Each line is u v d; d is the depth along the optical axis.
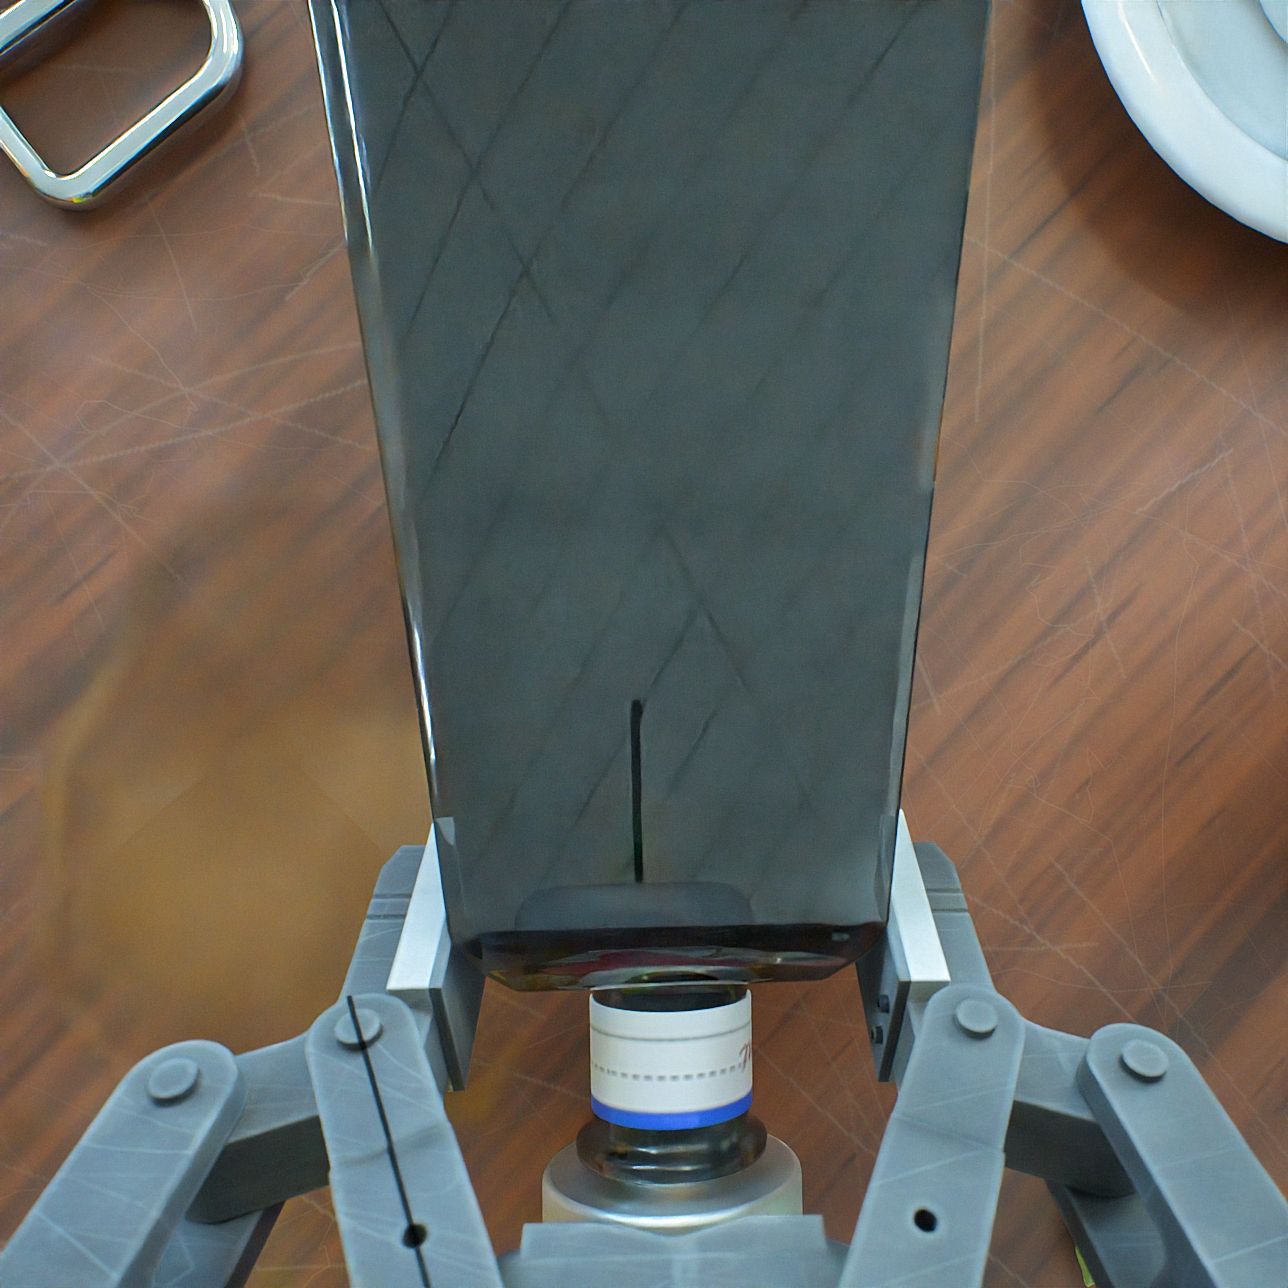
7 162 0.170
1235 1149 0.111
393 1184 0.099
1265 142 0.181
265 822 0.172
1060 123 0.185
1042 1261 0.182
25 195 0.170
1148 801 0.185
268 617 0.173
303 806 0.172
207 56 0.168
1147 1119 0.113
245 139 0.173
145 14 0.172
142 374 0.171
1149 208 0.186
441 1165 0.100
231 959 0.171
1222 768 0.186
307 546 0.173
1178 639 0.186
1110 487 0.185
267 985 0.171
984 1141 0.110
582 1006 0.176
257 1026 0.172
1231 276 0.187
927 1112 0.112
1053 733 0.184
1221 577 0.186
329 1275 0.172
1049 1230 0.182
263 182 0.173
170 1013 0.171
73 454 0.170
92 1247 0.099
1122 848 0.184
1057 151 0.185
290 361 0.173
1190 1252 0.103
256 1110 0.116
